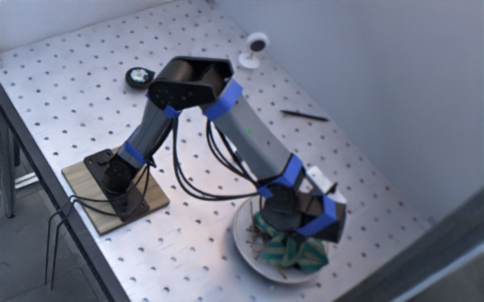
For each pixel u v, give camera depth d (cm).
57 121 129.0
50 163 121.4
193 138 127.1
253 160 79.6
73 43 146.6
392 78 110.5
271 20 140.6
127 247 108.9
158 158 123.1
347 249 109.3
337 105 129.2
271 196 81.8
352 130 127.3
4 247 205.6
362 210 115.5
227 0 154.7
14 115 130.2
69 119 129.5
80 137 126.2
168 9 157.7
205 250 108.8
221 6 158.4
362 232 111.9
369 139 123.0
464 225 31.6
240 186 118.9
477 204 29.6
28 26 140.2
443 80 98.4
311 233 81.8
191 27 152.8
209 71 78.2
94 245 109.3
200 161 122.9
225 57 145.4
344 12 116.6
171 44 147.8
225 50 147.2
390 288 39.1
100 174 116.5
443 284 197.6
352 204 116.5
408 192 116.5
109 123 129.1
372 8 108.8
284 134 128.8
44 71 139.4
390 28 106.3
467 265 202.9
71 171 118.0
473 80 91.9
